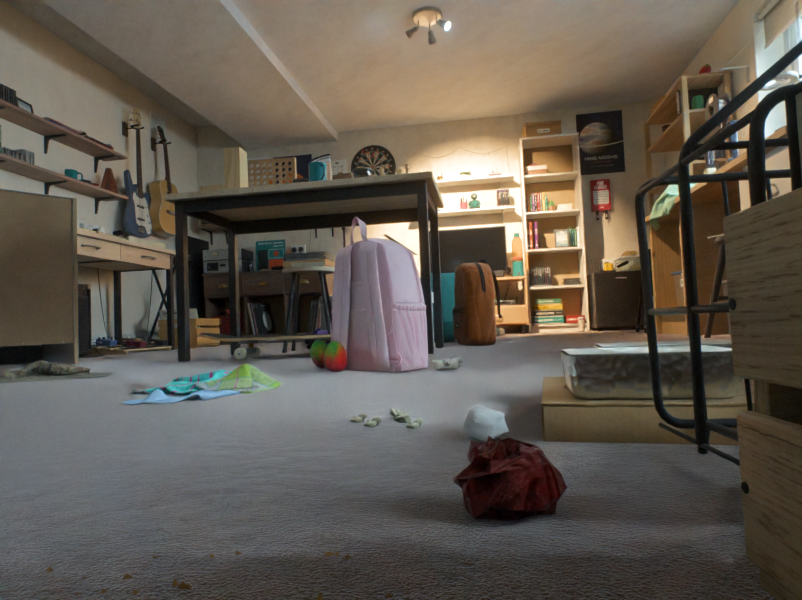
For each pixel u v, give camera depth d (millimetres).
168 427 721
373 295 1457
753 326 238
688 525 315
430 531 321
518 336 4138
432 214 2711
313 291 5113
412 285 1481
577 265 5109
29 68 3702
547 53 4102
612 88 4779
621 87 4766
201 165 5824
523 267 4813
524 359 1702
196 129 5848
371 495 394
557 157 5179
